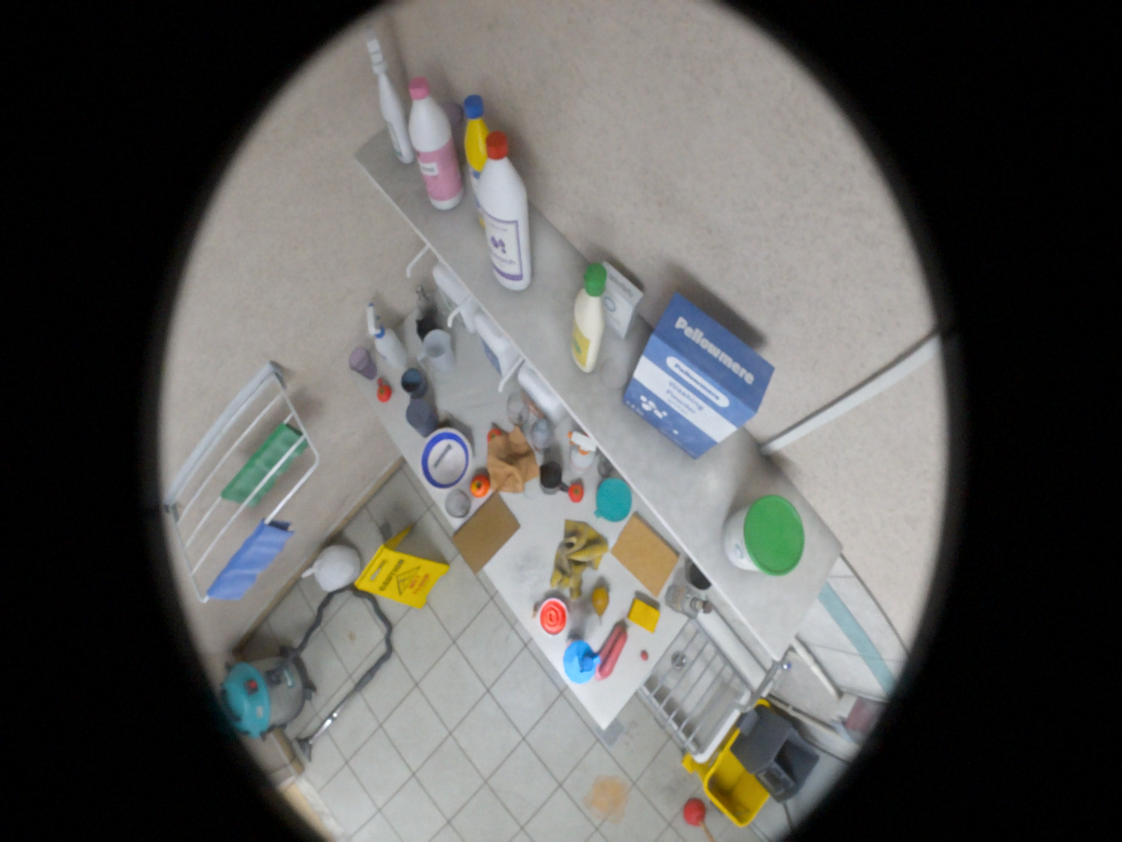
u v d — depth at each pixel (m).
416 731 1.849
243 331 0.938
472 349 1.416
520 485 1.276
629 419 0.678
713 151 0.403
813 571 0.612
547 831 1.734
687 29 0.327
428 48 0.698
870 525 0.536
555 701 1.900
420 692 1.900
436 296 1.472
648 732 1.862
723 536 0.622
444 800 1.764
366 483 2.036
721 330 0.482
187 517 1.101
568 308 0.733
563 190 0.681
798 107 0.295
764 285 0.462
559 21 0.437
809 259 0.388
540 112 0.590
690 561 1.184
